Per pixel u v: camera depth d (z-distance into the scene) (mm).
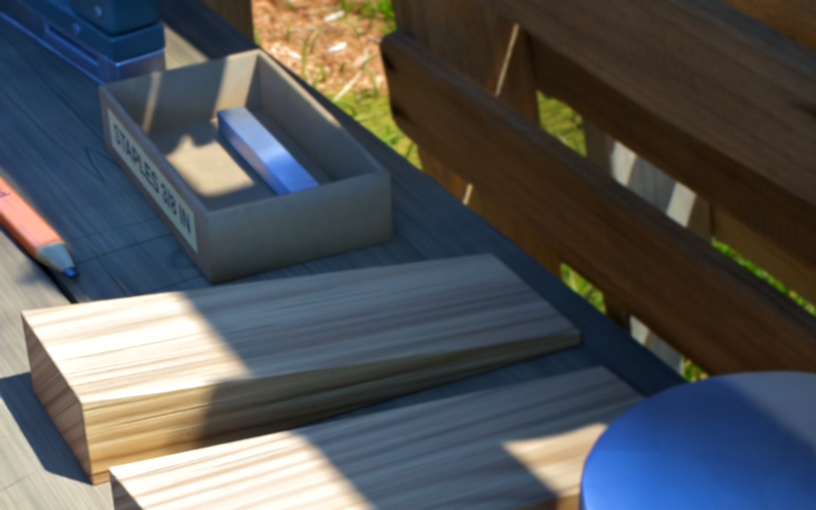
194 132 769
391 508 521
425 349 599
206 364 585
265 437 552
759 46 893
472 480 535
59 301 677
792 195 1123
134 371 580
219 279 674
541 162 1187
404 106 1360
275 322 610
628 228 1115
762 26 902
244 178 732
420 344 601
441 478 535
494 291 635
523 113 1394
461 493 529
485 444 552
